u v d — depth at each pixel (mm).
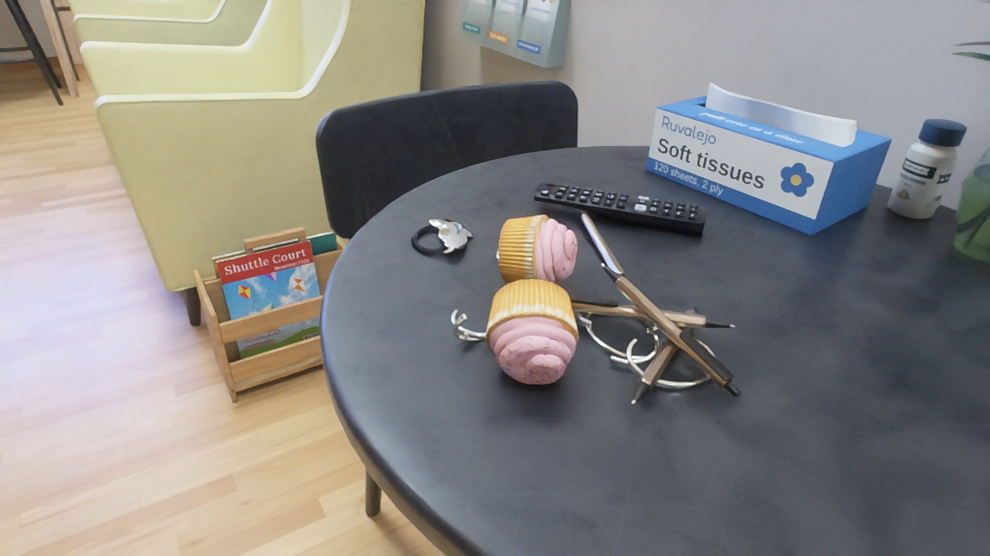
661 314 443
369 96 1614
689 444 374
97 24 2192
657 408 400
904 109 731
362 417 386
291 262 1457
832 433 386
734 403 407
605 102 1166
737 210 667
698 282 537
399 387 411
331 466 1291
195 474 1263
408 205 655
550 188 653
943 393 421
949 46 677
